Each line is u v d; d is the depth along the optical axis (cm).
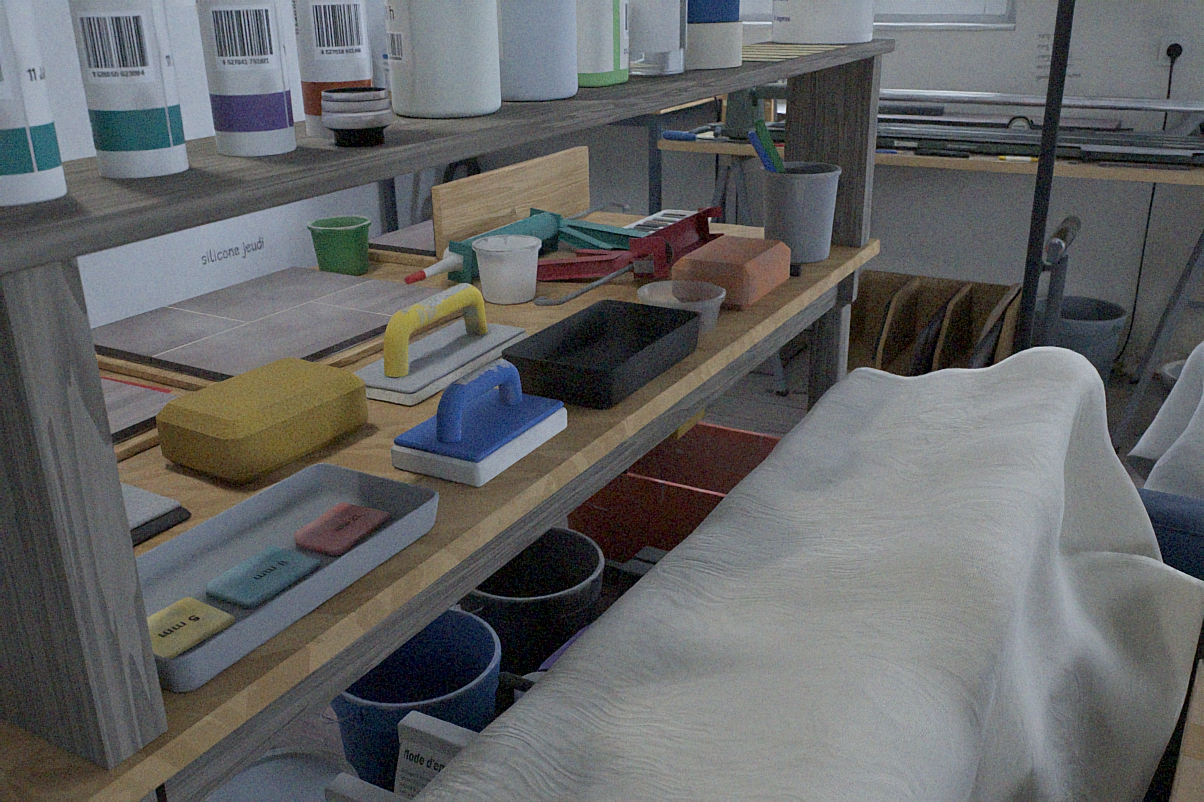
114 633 59.7
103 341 125.2
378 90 74.1
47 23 290.8
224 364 117.1
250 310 135.7
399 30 83.5
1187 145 279.2
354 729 168.4
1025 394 123.3
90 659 58.6
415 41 83.1
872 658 77.6
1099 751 106.5
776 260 144.3
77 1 59.7
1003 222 362.1
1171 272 342.3
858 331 385.5
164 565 79.2
